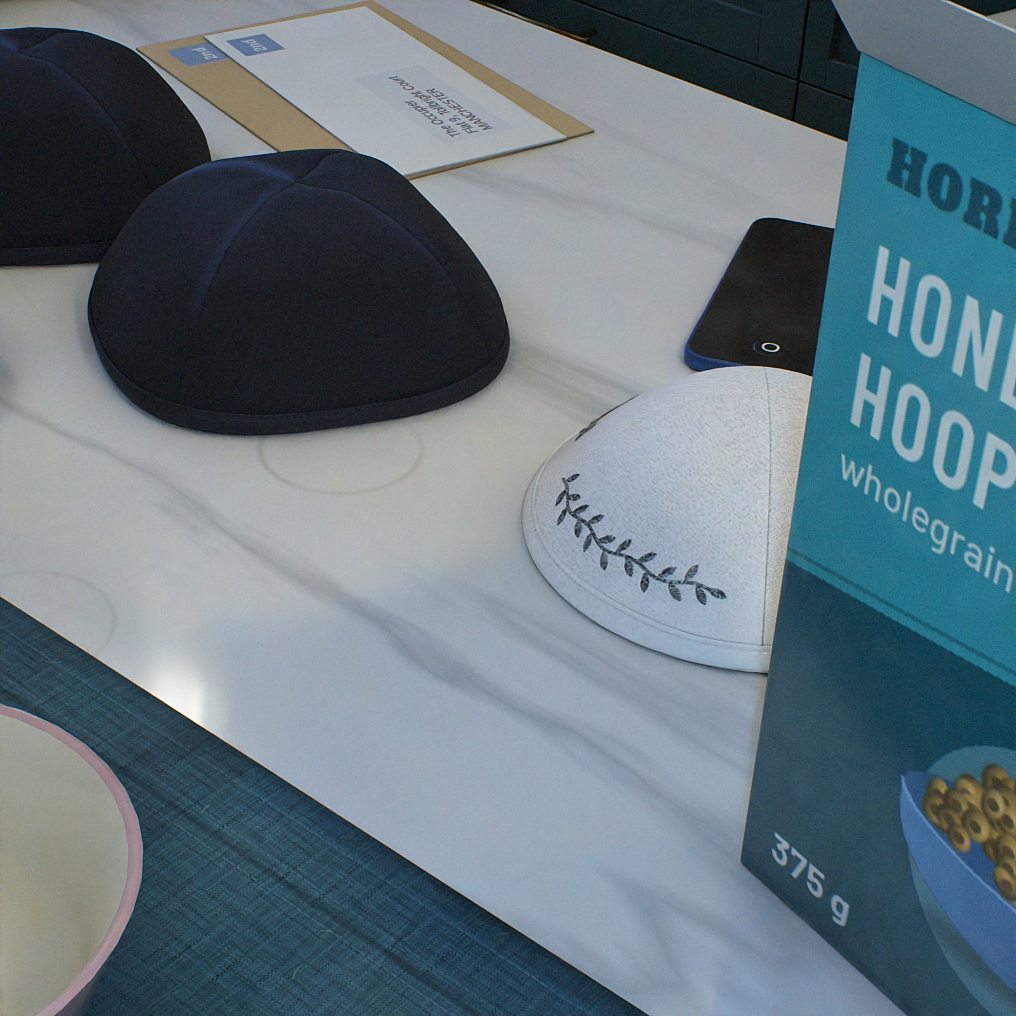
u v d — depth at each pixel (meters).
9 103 0.931
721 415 0.736
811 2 2.333
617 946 0.595
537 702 0.687
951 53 0.433
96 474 0.791
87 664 0.691
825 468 0.532
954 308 0.474
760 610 0.705
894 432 0.505
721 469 0.720
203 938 0.587
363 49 1.166
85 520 0.765
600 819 0.640
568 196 1.020
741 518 0.712
